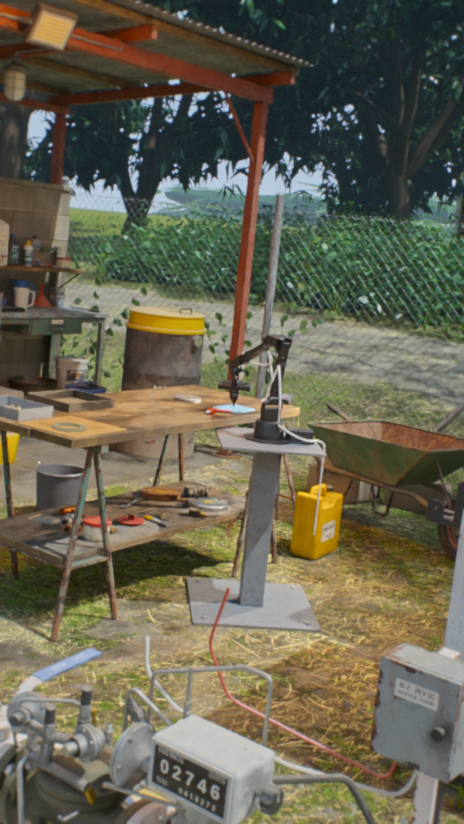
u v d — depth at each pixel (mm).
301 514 5214
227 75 6626
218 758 1810
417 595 4864
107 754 2083
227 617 4306
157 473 5176
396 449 5427
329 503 5305
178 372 7073
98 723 3319
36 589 4441
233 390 4599
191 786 1823
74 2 5551
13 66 6342
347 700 3669
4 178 7738
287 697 3643
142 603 4401
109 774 2041
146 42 6439
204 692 3616
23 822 2031
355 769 3195
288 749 3275
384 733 2011
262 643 4101
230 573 4904
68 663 2395
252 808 1821
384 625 4426
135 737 1948
